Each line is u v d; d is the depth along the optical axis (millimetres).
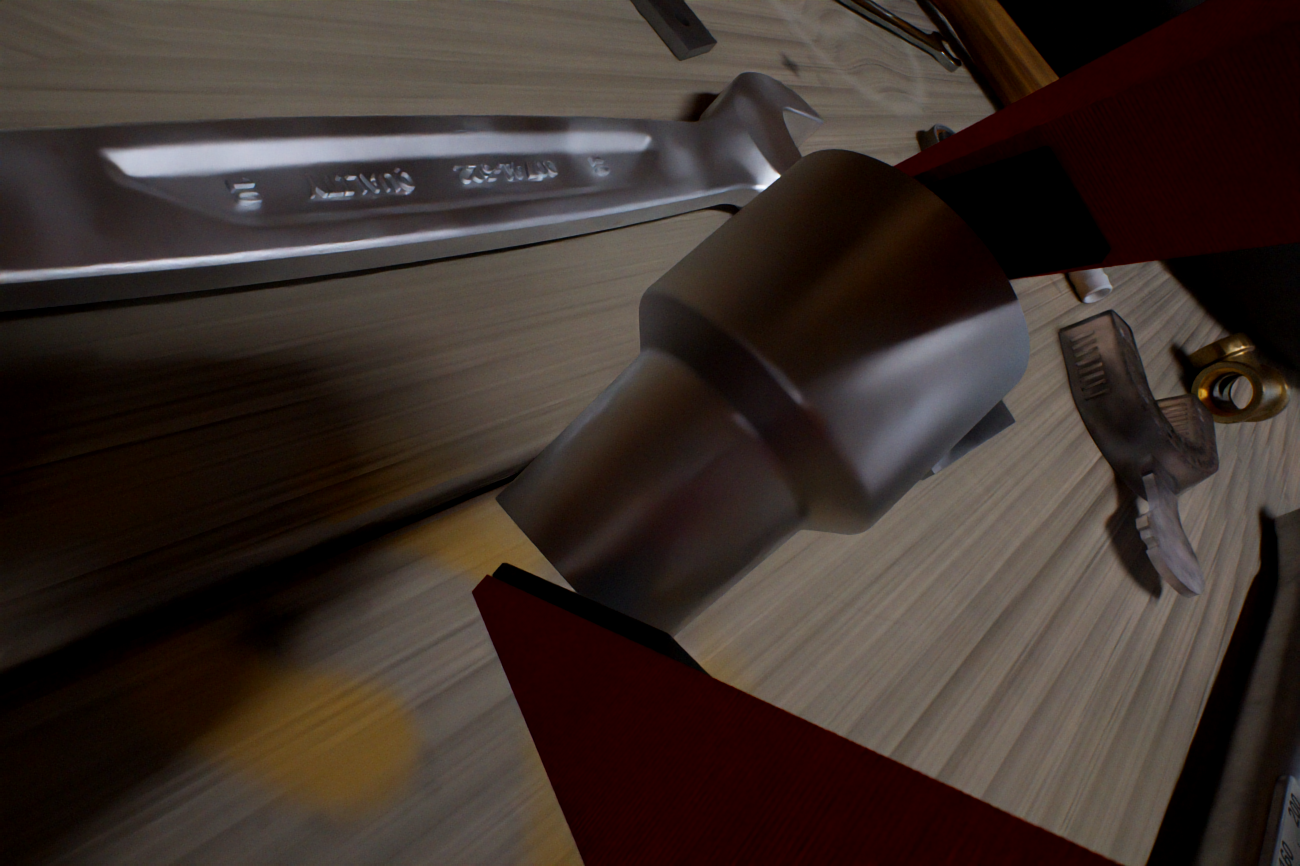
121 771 92
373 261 135
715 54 262
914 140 333
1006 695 198
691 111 236
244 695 103
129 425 109
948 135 338
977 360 72
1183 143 63
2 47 123
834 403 68
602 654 54
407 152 147
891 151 313
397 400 135
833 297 69
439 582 125
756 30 290
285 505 117
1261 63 55
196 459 112
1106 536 270
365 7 174
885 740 166
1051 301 342
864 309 69
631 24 239
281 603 110
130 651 98
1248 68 56
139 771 93
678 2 253
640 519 70
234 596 120
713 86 251
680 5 253
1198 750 241
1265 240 64
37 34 127
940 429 74
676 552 71
